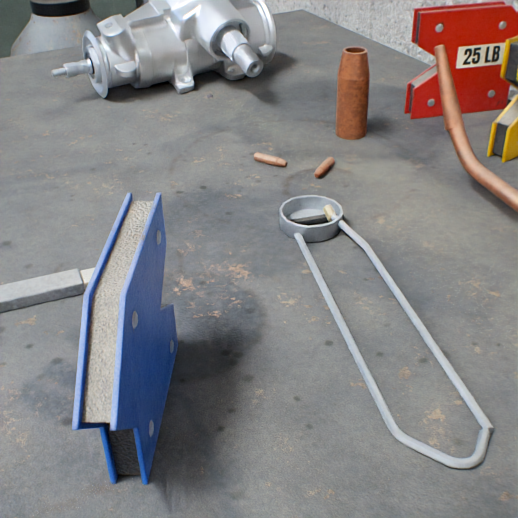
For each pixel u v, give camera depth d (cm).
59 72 57.9
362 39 72.7
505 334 33.3
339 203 44.2
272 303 35.8
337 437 28.3
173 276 38.0
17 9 127.9
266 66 66.4
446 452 27.5
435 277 37.3
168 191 46.1
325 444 28.0
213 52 58.3
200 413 29.6
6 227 42.7
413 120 54.8
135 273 24.4
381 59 67.2
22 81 64.6
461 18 51.4
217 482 26.6
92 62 58.5
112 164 49.6
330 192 45.4
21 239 41.5
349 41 72.2
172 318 31.6
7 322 35.0
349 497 25.9
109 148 51.9
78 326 34.6
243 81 63.1
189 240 41.0
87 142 52.9
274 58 68.3
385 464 27.1
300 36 74.1
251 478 26.7
